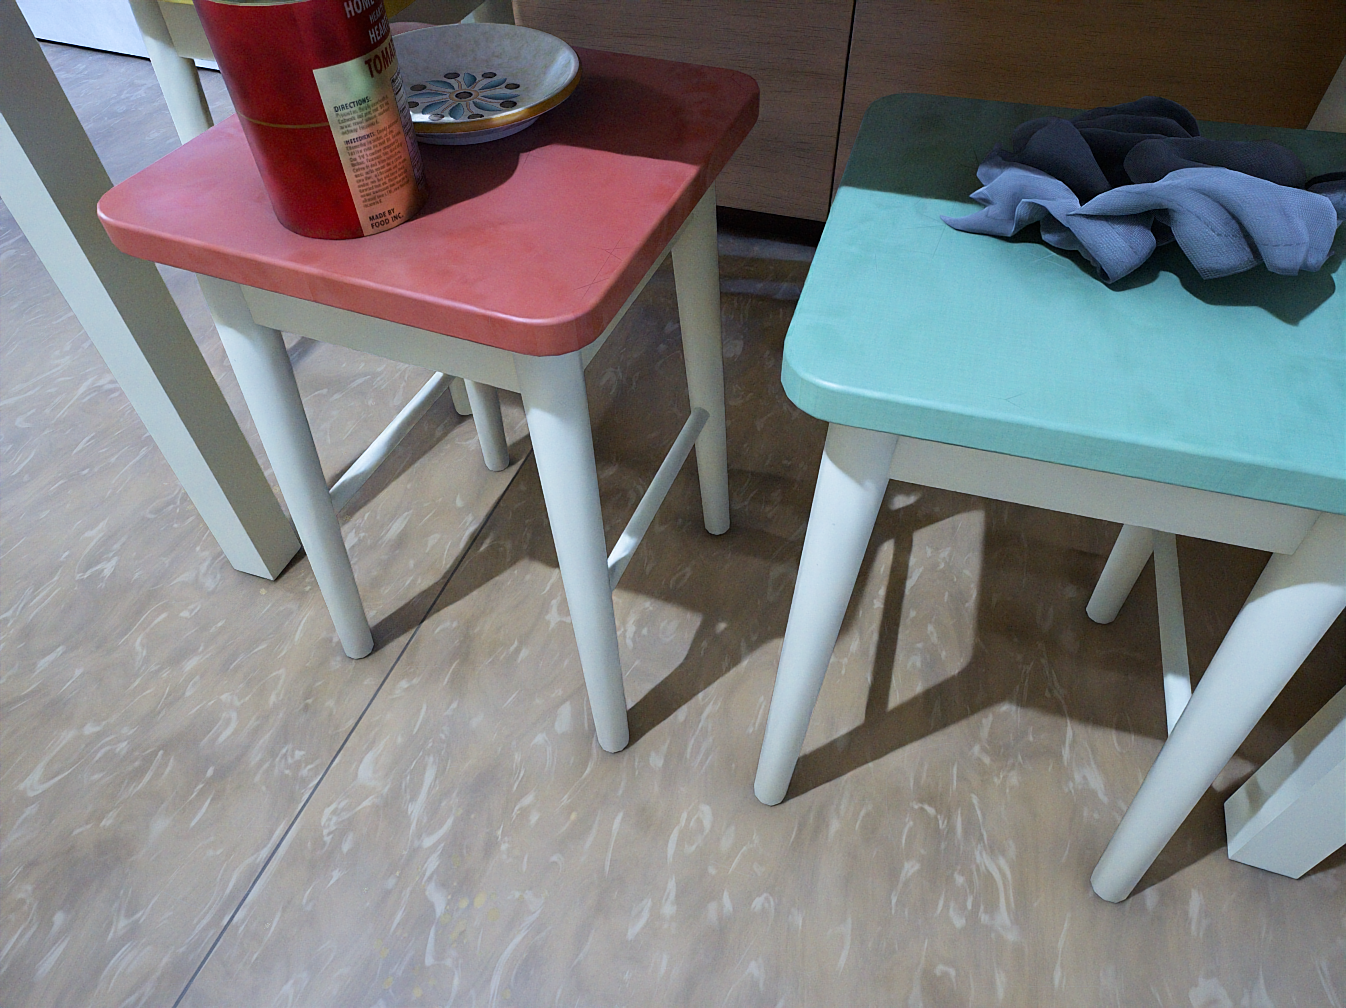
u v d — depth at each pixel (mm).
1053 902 662
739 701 777
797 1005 619
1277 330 400
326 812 716
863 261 443
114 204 490
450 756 747
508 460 975
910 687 784
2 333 1151
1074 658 802
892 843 692
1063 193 427
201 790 731
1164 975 629
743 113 560
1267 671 458
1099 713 765
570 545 568
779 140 1151
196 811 719
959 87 1038
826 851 689
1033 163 459
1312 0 884
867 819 705
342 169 438
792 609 552
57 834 709
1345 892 666
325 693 789
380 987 631
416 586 868
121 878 685
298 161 433
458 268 445
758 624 831
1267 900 662
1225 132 525
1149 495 415
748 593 856
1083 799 714
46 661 817
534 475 967
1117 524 907
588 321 426
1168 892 666
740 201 1229
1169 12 926
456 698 784
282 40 393
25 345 1134
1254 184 371
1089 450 365
